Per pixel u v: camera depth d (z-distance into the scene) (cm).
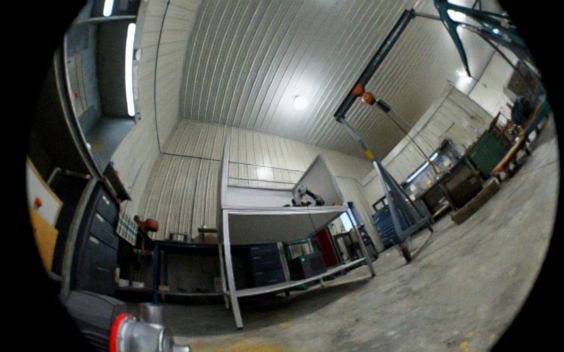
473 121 217.1
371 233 440.4
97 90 47.7
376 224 443.6
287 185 424.8
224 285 128.2
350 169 675.1
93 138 52.7
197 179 302.2
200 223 246.7
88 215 35.7
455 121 271.4
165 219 212.7
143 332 8.5
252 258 193.0
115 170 99.4
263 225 144.8
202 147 370.7
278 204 247.6
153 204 214.5
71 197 28.8
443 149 309.6
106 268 39.2
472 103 211.1
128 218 84.9
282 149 533.0
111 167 91.6
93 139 52.5
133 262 105.7
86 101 37.4
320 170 223.0
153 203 215.6
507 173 46.3
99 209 46.4
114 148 63.9
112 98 64.0
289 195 272.1
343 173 618.1
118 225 66.2
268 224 145.6
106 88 54.2
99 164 50.3
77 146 25.3
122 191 120.8
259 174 404.8
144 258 147.9
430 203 336.9
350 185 580.4
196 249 188.2
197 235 229.1
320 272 127.3
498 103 337.6
